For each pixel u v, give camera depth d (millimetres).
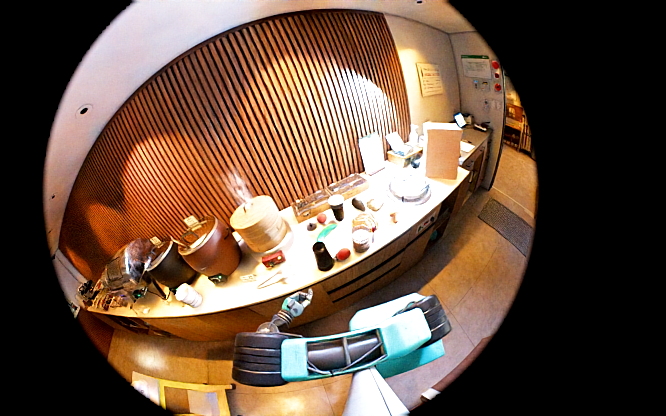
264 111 825
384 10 484
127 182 760
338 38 661
